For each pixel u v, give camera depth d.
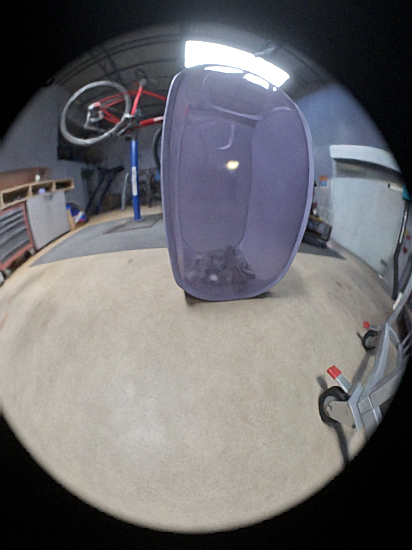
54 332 0.202
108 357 0.204
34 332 0.164
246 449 0.082
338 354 0.156
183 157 0.157
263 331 0.272
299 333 0.248
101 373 0.172
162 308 0.334
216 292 0.340
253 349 0.237
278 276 0.317
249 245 0.257
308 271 0.523
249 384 0.177
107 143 4.336
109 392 0.147
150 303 0.346
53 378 0.111
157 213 1.779
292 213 0.209
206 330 0.284
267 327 0.280
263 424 0.111
